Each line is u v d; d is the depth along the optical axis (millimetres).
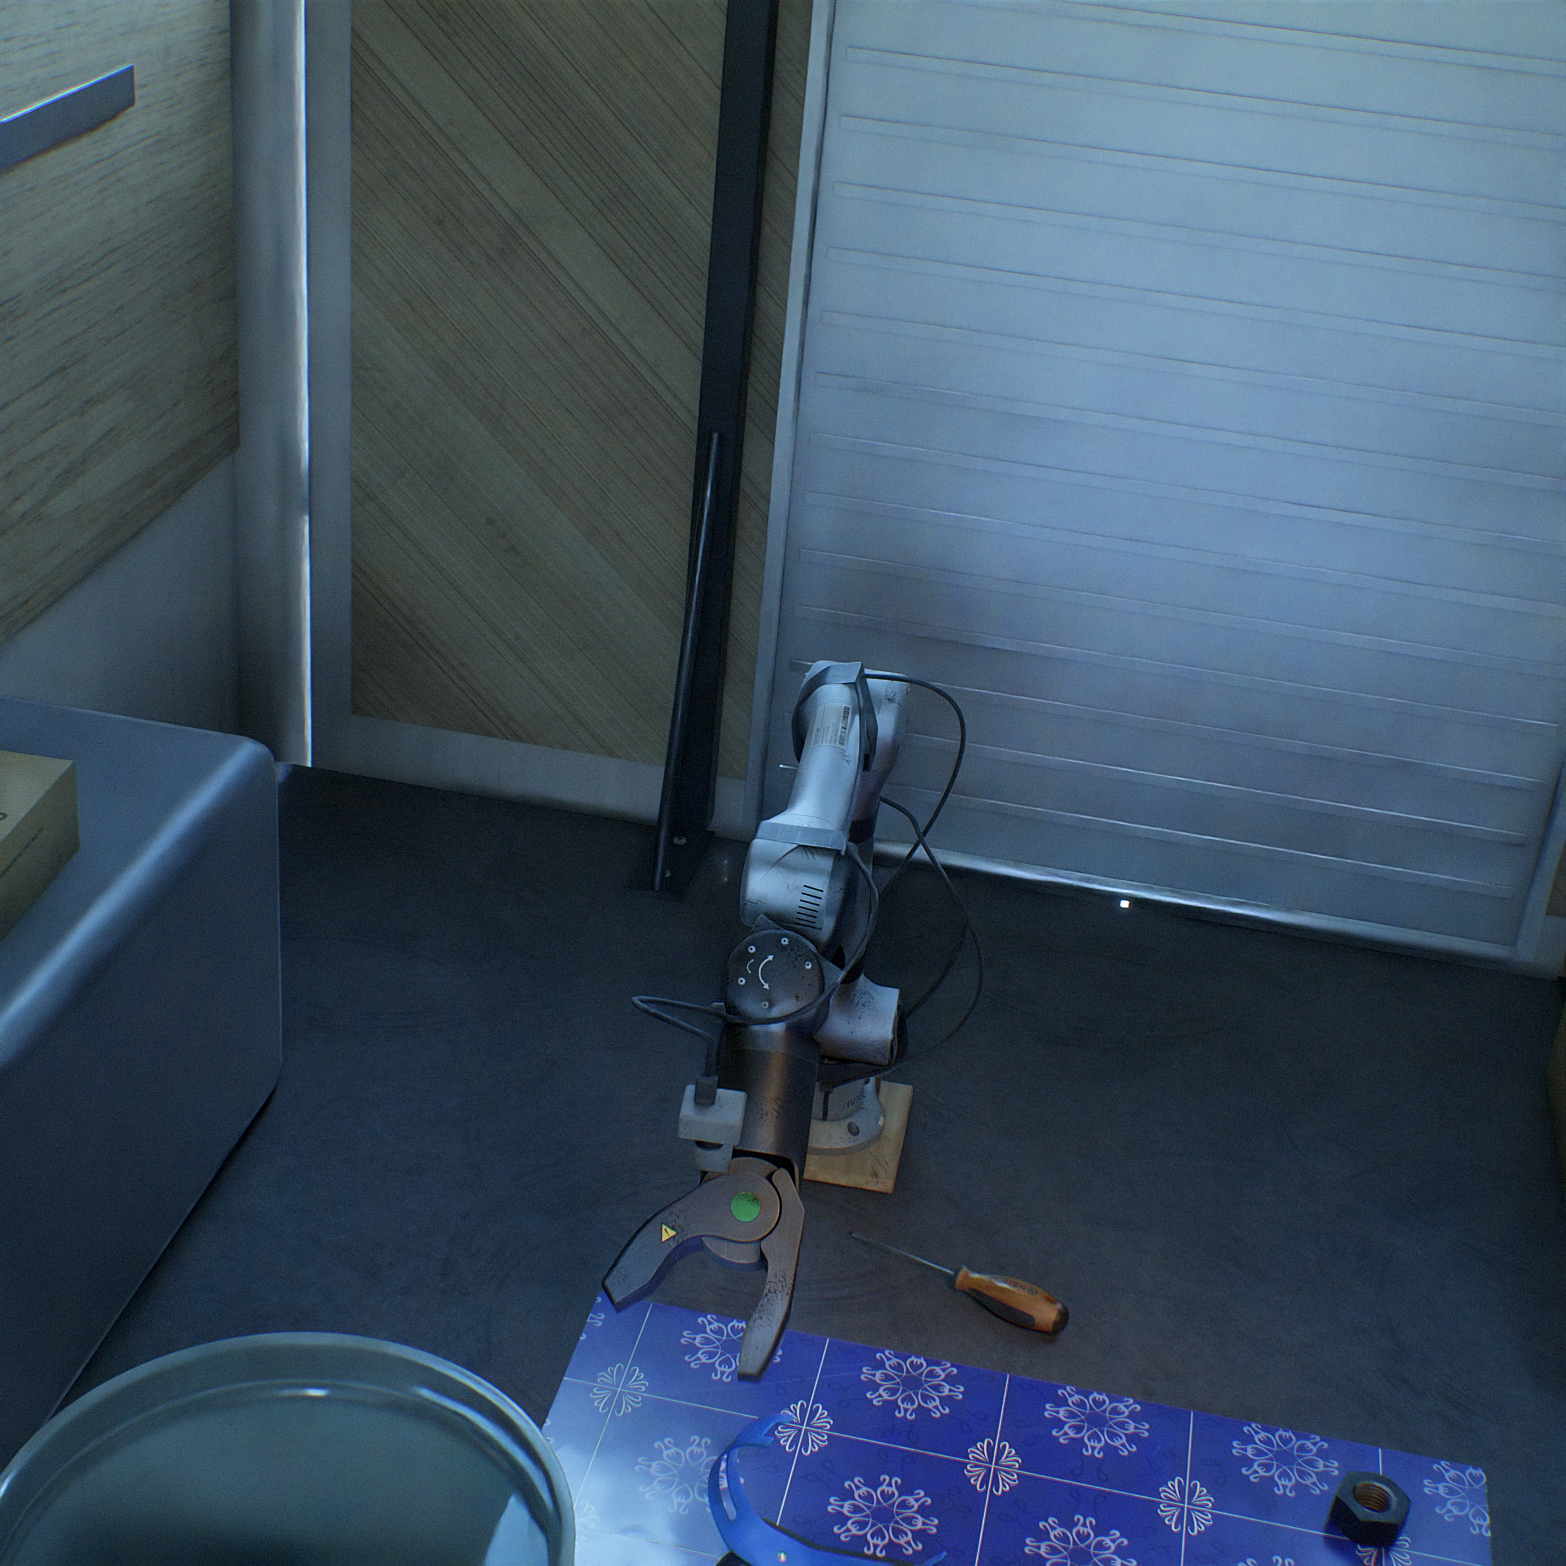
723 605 2389
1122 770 2386
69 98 1898
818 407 2281
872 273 2212
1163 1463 1744
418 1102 2056
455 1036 2148
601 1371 1780
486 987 2221
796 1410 1761
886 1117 2070
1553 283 2094
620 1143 2029
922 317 2222
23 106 1842
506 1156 2000
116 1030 1665
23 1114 1538
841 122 2153
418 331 2382
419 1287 1847
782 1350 1817
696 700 2441
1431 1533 1704
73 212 1952
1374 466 2201
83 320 2002
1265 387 2188
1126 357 2198
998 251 2180
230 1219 1900
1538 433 2157
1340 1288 1938
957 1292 1894
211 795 1813
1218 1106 2150
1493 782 2314
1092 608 2318
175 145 2122
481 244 2328
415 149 2298
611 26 2209
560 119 2257
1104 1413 1785
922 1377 1803
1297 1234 1996
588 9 2206
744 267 2228
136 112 2035
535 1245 1902
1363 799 2351
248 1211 1910
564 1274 1874
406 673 2560
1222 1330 1881
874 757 1740
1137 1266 1941
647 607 2469
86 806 1775
